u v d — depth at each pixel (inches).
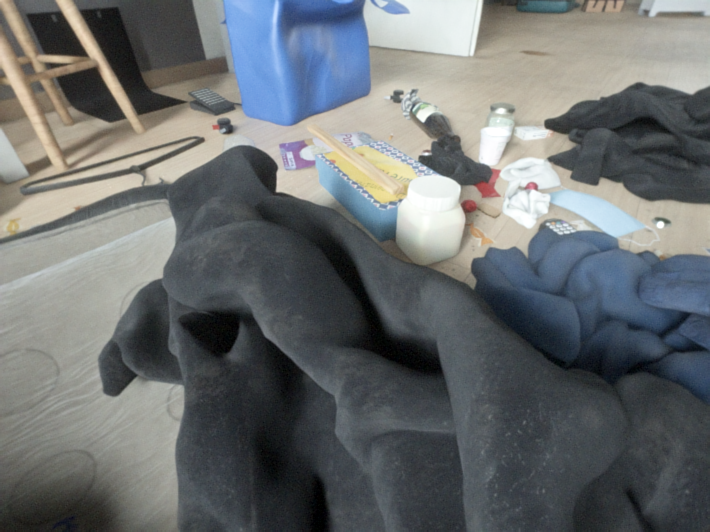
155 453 12.61
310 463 11.10
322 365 9.59
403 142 39.23
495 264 20.05
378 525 9.95
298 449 11.08
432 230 20.96
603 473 7.90
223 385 9.87
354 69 49.68
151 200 19.98
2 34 29.29
